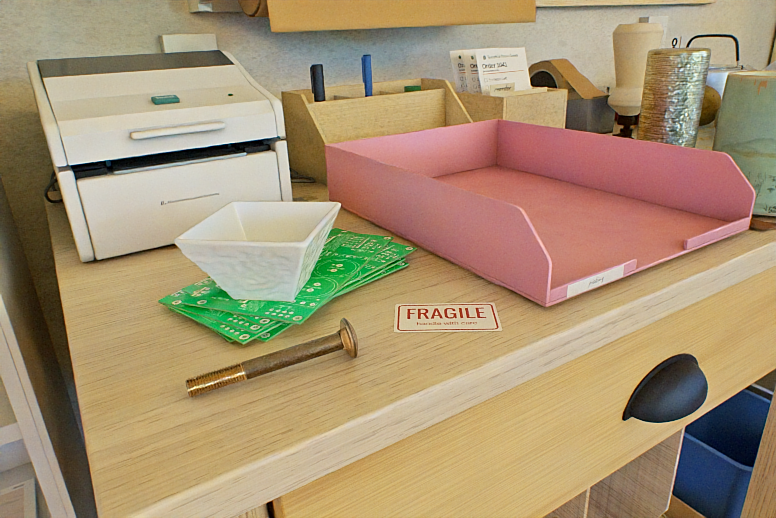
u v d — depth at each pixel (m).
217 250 0.350
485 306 0.386
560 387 0.386
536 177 0.681
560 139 0.648
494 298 0.398
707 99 0.929
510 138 0.717
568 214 0.544
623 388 0.433
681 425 0.512
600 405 0.423
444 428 0.333
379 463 0.312
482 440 0.357
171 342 0.358
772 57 1.595
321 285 0.403
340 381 0.310
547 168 0.675
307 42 0.875
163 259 0.494
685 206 0.537
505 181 0.669
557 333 0.350
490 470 0.371
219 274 0.370
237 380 0.305
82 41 0.717
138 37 0.750
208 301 0.386
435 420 0.310
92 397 0.306
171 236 0.513
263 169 0.540
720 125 0.544
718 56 1.475
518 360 0.333
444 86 0.830
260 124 0.525
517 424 0.372
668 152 0.539
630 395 0.443
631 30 0.837
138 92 0.518
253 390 0.306
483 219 0.407
